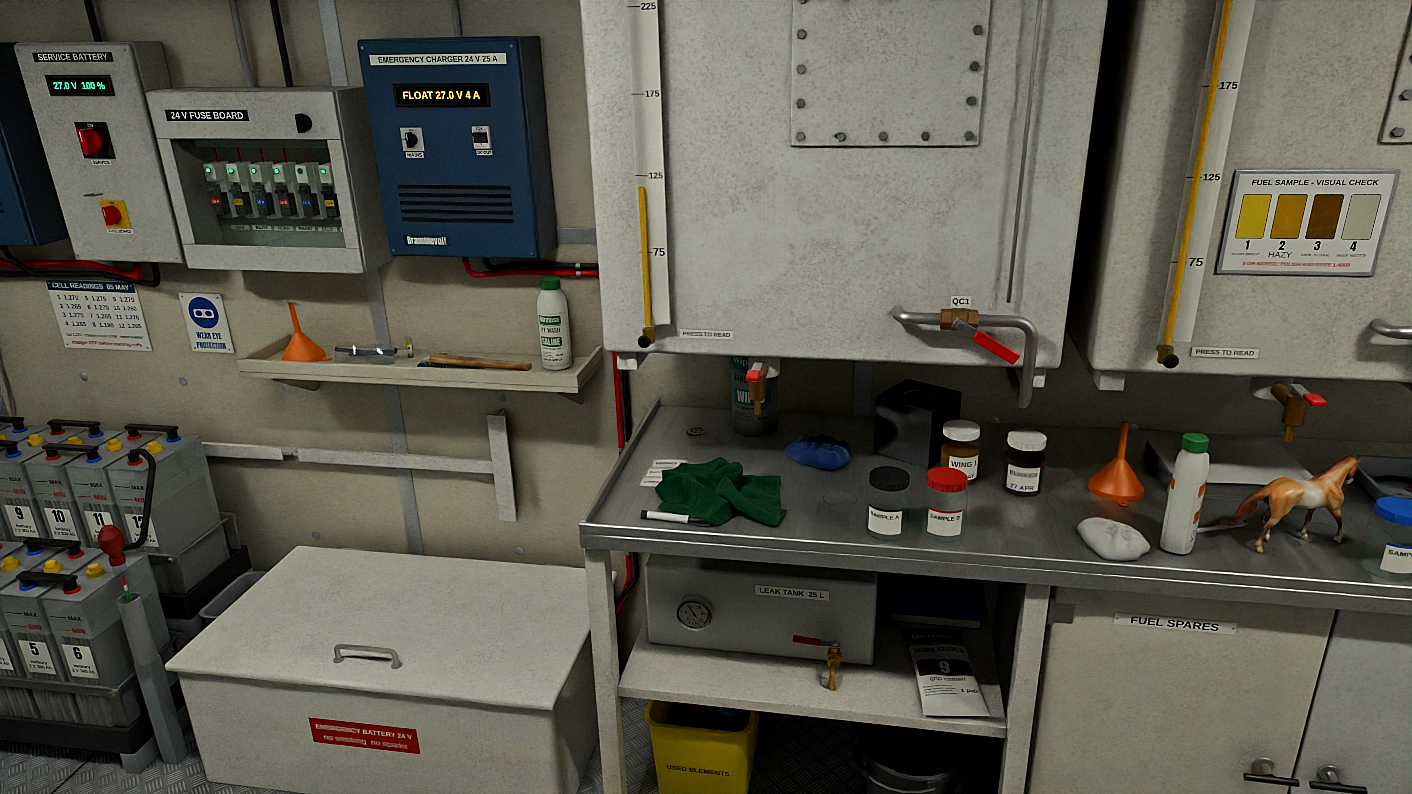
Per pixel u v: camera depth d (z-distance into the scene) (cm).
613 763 194.8
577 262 217.1
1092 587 157.7
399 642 216.6
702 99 154.9
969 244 155.9
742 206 160.4
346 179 206.1
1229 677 163.4
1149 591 156.1
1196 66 140.3
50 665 223.4
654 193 159.5
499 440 235.0
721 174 159.0
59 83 213.8
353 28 207.6
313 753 215.4
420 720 205.6
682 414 223.2
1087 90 144.1
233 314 241.0
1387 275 146.4
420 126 199.5
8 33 223.0
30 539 232.8
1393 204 142.6
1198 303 152.9
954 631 201.8
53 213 233.4
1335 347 151.7
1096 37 141.2
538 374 208.8
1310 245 146.3
